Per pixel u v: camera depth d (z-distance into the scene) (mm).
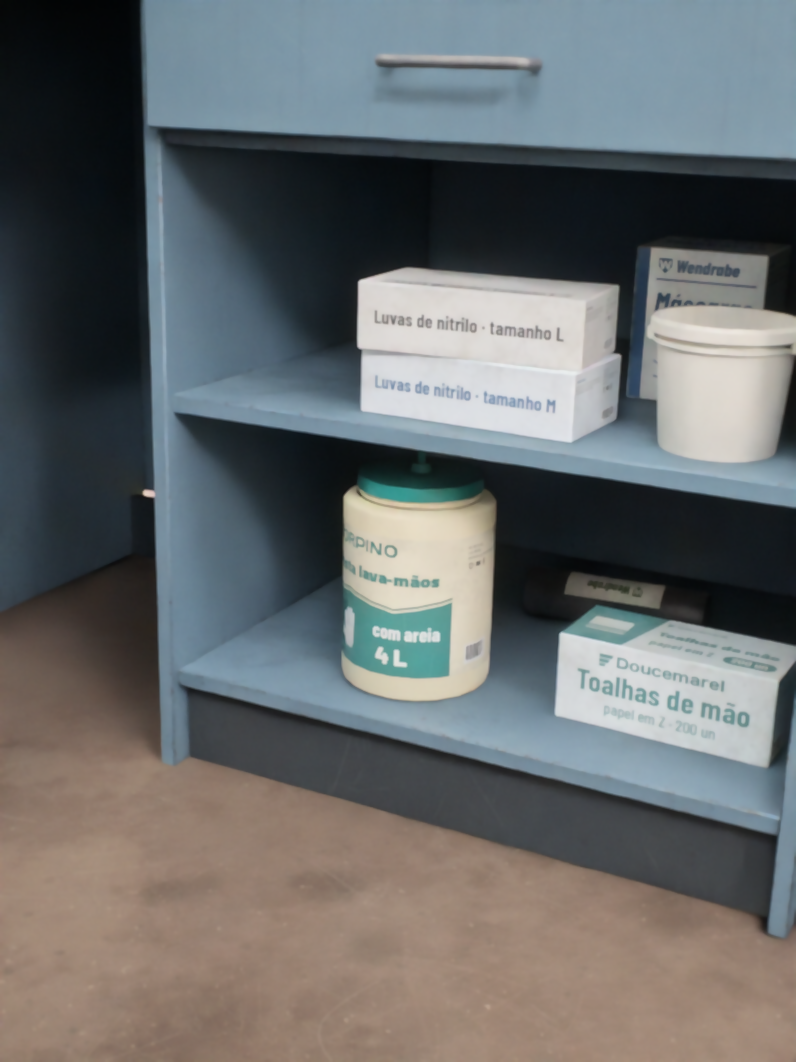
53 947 1330
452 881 1455
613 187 1897
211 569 1676
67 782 1634
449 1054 1199
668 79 1190
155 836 1525
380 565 1538
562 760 1453
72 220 2128
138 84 2195
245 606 1757
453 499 1527
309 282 1766
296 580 1860
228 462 1671
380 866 1479
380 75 1308
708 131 1186
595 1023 1243
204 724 1677
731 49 1161
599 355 1429
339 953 1332
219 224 1576
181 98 1411
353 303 1874
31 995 1261
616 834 1460
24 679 1902
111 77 2153
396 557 1527
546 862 1495
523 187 1955
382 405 1480
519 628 1794
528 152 1292
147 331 2310
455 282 1449
